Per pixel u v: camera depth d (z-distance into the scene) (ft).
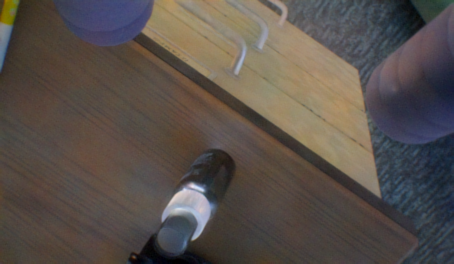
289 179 1.157
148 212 1.255
